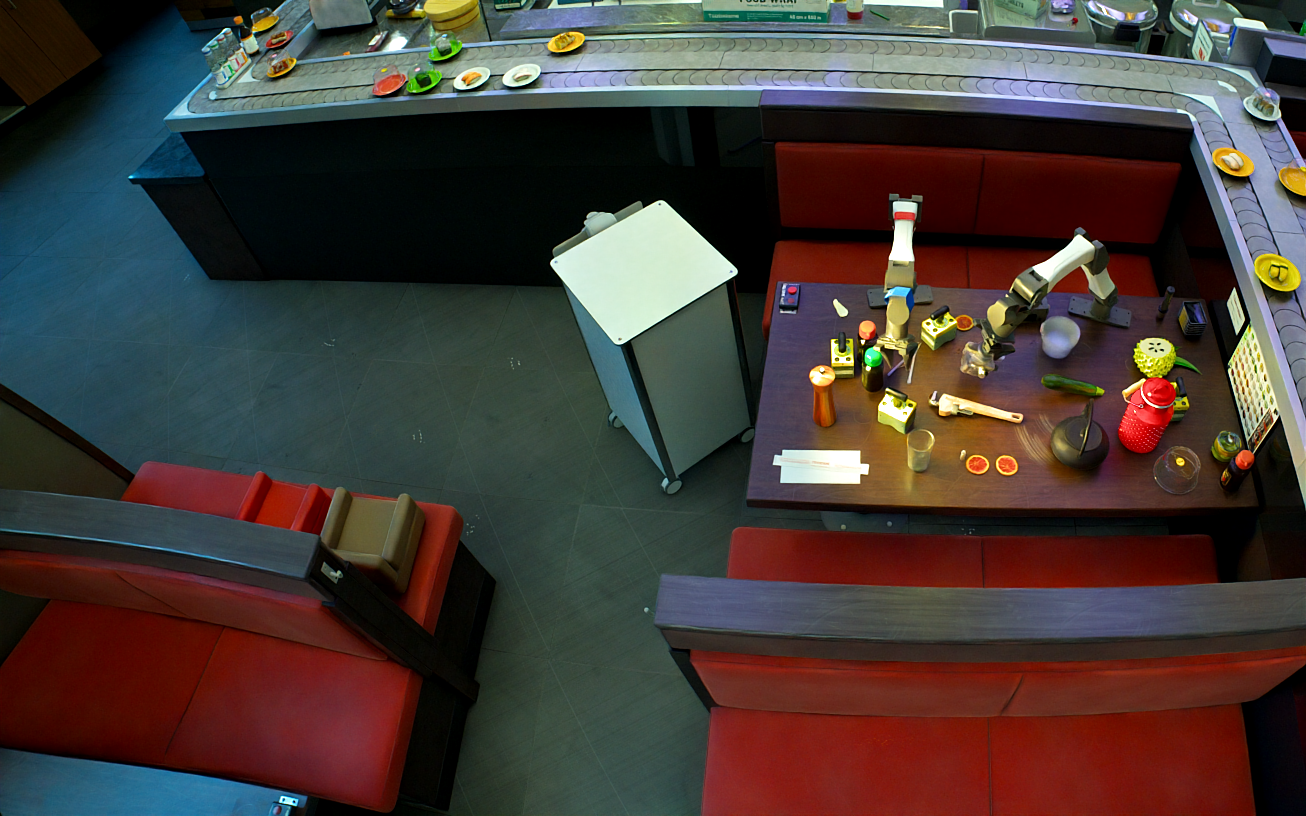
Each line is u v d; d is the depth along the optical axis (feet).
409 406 10.138
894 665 5.500
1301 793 5.559
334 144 9.481
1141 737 6.527
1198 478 7.226
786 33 9.914
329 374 10.375
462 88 8.946
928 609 5.264
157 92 15.479
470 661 7.830
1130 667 5.525
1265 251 7.746
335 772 5.711
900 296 6.761
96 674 5.949
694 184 10.215
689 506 9.509
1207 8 11.879
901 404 7.364
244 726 5.835
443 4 10.592
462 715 7.490
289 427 9.726
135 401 9.734
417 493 9.301
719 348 8.600
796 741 6.443
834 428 7.442
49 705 5.729
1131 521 9.616
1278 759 6.061
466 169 9.940
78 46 15.425
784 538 7.708
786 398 7.631
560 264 8.014
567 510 9.351
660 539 9.203
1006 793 6.209
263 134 9.254
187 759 5.588
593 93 9.046
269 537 5.137
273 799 4.769
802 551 7.622
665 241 8.276
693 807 7.250
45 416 6.413
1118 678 5.565
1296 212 8.177
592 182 10.168
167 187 9.834
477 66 9.420
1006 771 6.337
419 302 11.353
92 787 4.660
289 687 6.140
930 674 5.489
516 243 10.988
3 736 5.534
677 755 7.595
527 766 7.318
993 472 7.212
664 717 7.850
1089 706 6.093
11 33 13.988
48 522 4.976
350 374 10.405
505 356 10.790
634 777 7.392
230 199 10.139
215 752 5.651
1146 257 10.435
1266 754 6.296
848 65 9.460
